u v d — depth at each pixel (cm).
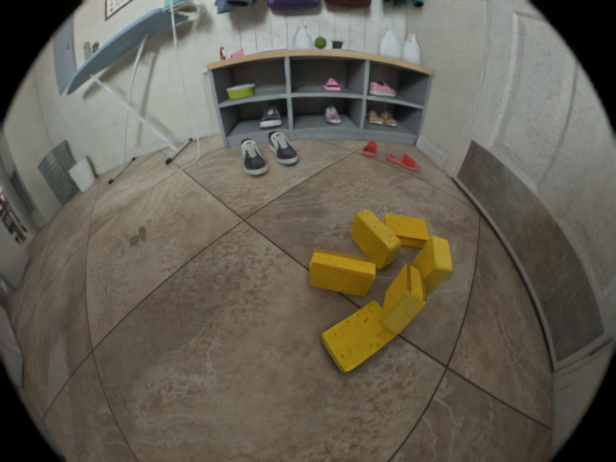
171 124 99.7
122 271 41.2
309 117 100.7
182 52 63.3
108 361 24.1
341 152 80.7
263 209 55.5
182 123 101.4
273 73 85.3
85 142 79.9
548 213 23.7
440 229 49.2
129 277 40.0
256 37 66.0
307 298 37.6
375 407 23.5
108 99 65.1
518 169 33.1
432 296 36.2
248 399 25.0
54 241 52.9
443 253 29.0
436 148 74.4
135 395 21.1
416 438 18.2
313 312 35.7
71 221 64.1
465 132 53.2
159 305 35.6
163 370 26.3
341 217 52.5
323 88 86.9
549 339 18.9
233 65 63.4
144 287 38.4
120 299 35.4
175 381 25.4
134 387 22.2
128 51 43.7
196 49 64.7
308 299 37.5
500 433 11.6
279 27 62.5
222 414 22.7
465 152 56.5
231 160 79.6
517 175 33.8
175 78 75.6
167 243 48.0
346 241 46.9
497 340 26.5
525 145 27.3
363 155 79.1
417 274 31.0
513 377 19.2
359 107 80.1
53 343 19.0
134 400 20.3
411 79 74.3
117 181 86.2
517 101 23.5
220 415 22.5
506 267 38.6
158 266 42.7
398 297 26.3
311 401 25.1
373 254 41.1
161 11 24.1
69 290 34.0
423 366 27.0
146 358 27.2
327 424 22.3
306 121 94.4
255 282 40.1
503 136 35.3
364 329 29.5
